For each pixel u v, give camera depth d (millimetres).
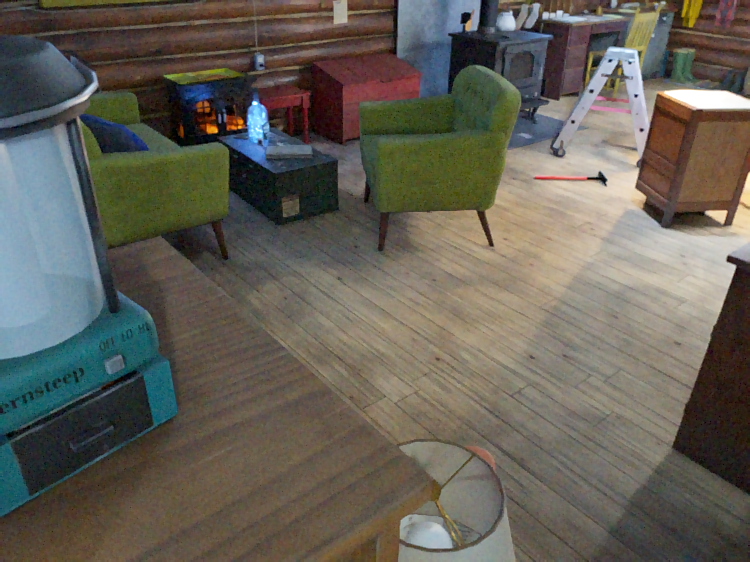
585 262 3251
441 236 3488
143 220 2775
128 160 2600
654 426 2173
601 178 4302
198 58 4370
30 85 249
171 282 513
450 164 3046
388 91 4977
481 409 2234
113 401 330
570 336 2651
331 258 3228
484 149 3024
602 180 4294
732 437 1896
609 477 1965
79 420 318
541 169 4514
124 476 332
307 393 394
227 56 4495
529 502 1872
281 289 2942
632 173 4486
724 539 1766
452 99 3623
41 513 309
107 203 2630
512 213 3796
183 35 4211
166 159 2698
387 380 2367
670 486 1936
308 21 4793
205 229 3503
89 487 324
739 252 1732
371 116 3598
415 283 3020
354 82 4721
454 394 2304
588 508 1856
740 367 1809
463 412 2219
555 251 3356
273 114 4916
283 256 3237
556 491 1911
